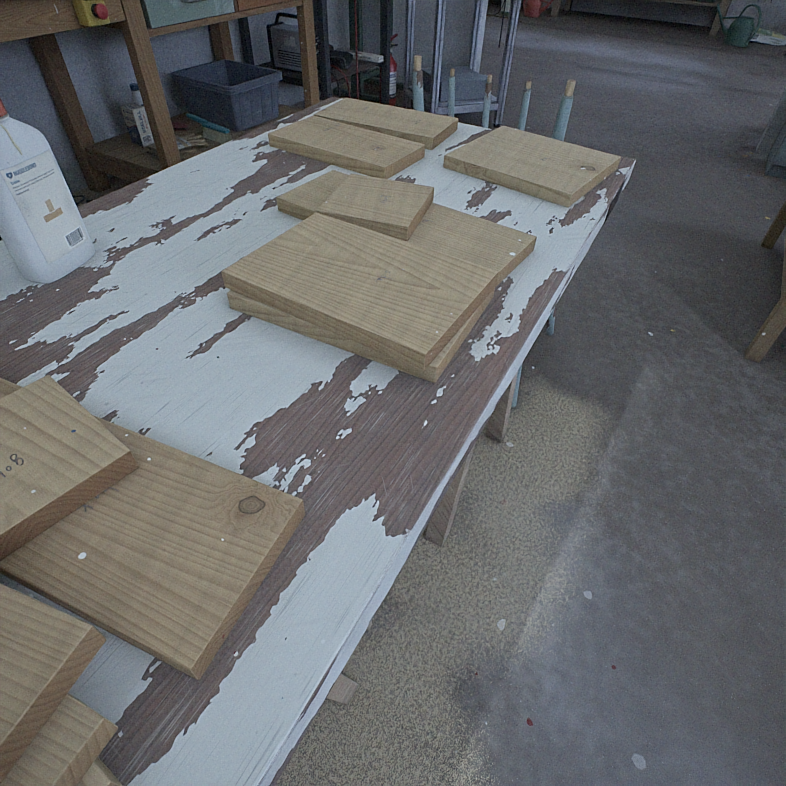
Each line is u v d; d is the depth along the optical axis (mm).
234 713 282
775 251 2178
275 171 801
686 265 2076
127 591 308
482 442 1389
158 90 1883
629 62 4497
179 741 272
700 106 3627
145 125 2252
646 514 1242
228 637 310
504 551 1163
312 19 2404
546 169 785
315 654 304
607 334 1741
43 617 257
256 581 324
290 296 494
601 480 1310
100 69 2298
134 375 468
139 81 1838
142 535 334
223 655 302
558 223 703
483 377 479
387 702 943
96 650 263
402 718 926
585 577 1125
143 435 419
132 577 314
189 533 336
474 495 1268
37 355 484
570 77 4088
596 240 2204
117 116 2441
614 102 3640
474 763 881
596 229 723
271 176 787
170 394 453
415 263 543
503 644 1021
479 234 633
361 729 912
